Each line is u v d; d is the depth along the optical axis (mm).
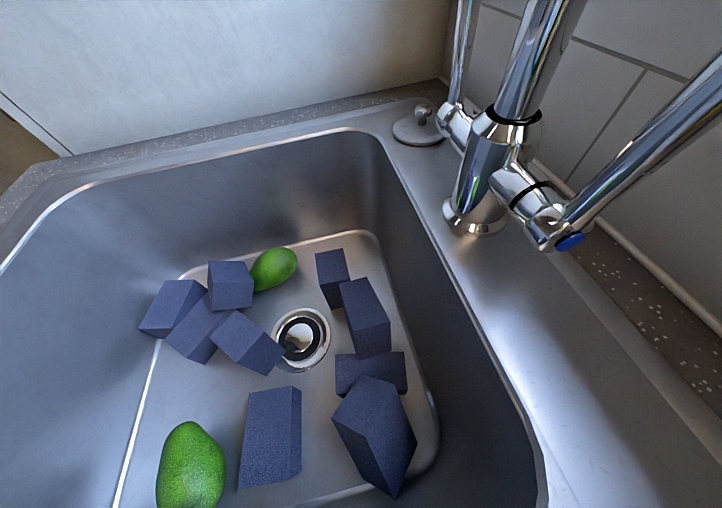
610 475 111
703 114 69
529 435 124
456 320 182
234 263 384
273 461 239
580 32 176
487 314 158
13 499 200
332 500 246
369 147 319
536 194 133
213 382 324
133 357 324
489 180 156
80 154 349
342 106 352
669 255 156
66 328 264
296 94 351
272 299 387
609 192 98
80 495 239
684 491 106
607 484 109
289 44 307
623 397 127
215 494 232
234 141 319
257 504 251
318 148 326
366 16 302
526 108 129
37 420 225
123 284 338
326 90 356
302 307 374
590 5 166
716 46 120
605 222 188
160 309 352
